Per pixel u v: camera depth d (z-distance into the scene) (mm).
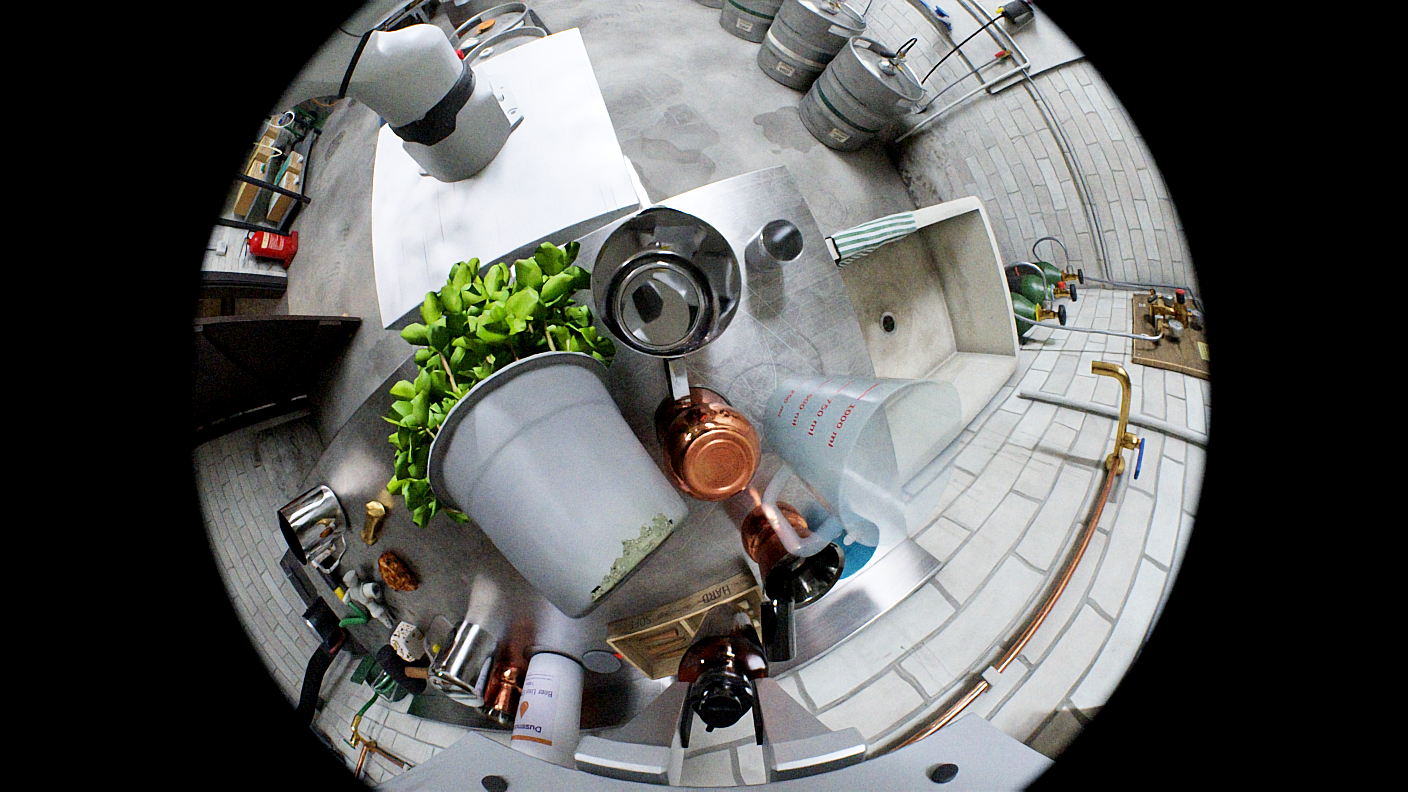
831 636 301
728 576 327
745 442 192
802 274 287
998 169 660
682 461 189
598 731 259
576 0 699
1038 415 380
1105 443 195
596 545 102
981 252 496
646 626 292
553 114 287
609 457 126
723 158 1074
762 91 1032
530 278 149
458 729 223
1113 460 152
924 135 902
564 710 224
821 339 301
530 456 110
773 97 1046
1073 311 497
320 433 863
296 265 634
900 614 283
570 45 257
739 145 1073
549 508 104
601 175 318
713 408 202
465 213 291
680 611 301
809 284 290
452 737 196
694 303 273
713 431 188
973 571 263
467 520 171
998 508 312
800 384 258
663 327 272
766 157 1100
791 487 321
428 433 125
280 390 529
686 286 269
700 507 306
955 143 779
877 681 215
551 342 148
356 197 720
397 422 107
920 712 145
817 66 847
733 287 184
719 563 322
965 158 786
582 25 782
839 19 557
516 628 295
